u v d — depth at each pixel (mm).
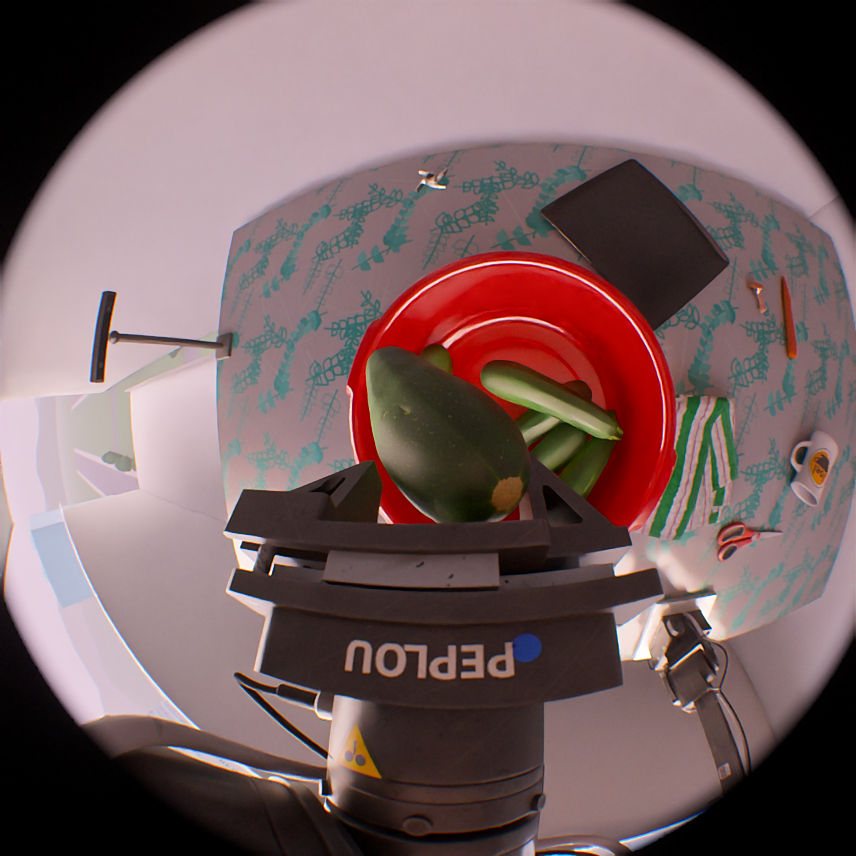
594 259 393
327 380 549
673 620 361
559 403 356
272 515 76
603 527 90
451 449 93
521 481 96
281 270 565
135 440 3378
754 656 464
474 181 437
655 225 350
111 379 2185
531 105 338
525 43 173
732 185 268
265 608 64
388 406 123
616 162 355
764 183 241
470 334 468
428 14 120
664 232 347
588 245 393
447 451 93
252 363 605
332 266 528
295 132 373
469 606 56
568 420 362
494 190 430
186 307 1151
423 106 360
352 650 52
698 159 321
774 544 320
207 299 1143
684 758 274
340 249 521
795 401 294
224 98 200
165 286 859
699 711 173
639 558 421
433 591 64
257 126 316
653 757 354
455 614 55
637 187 347
